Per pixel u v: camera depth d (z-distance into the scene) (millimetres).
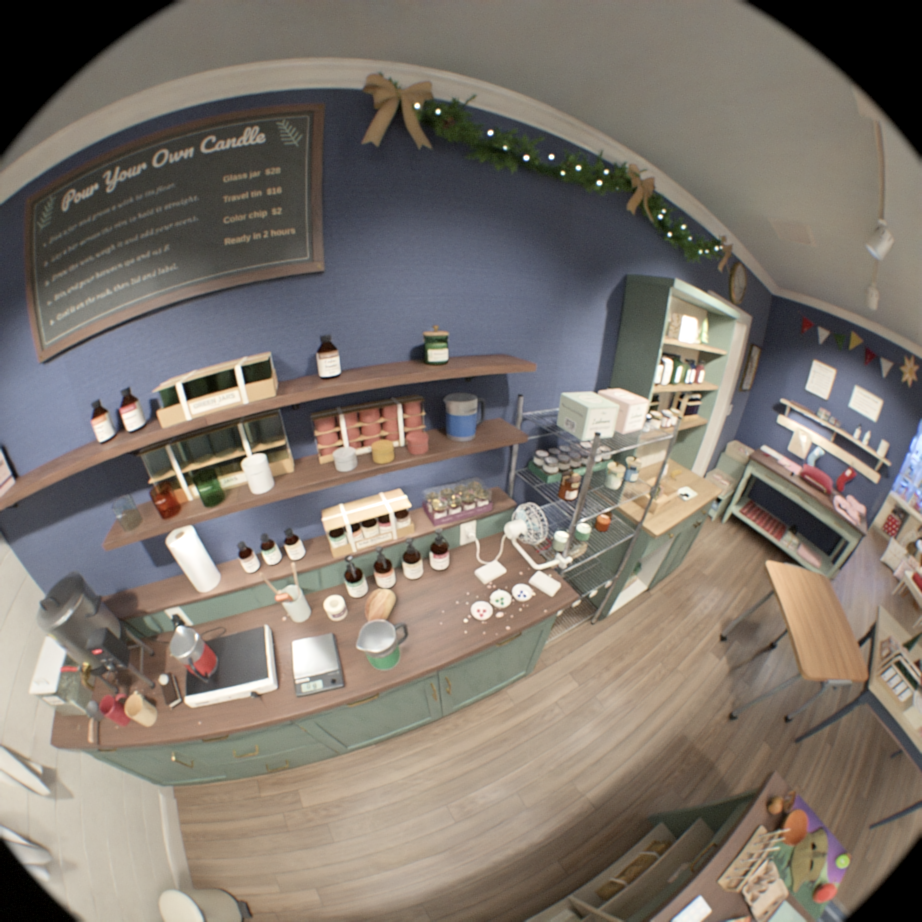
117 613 740
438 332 880
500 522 1425
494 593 1145
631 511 1635
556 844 903
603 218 971
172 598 857
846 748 693
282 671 853
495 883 756
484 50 301
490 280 965
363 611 1084
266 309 713
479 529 1384
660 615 2018
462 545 1387
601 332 1304
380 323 896
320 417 900
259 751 895
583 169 723
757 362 2410
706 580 2256
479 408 1238
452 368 891
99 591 767
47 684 361
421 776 1226
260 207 529
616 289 1205
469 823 1025
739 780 927
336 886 682
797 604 1134
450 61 354
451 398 1093
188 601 865
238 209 502
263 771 1022
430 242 810
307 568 1053
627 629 1949
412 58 331
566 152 692
